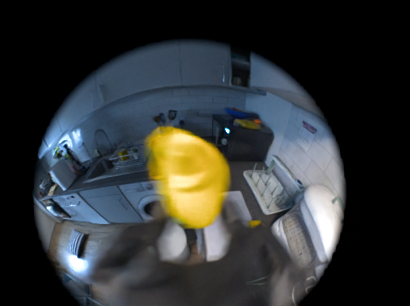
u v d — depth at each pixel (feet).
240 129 1.827
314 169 1.000
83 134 2.631
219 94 2.409
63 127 1.393
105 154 3.466
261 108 1.970
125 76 1.140
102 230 4.504
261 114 2.075
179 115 2.958
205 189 0.253
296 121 1.087
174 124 3.165
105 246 0.180
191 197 0.263
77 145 2.869
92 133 2.757
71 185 2.488
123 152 2.570
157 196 2.964
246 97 2.378
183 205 0.285
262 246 0.236
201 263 0.170
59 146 1.698
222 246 1.342
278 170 2.009
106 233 4.412
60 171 1.930
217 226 1.537
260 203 1.657
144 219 4.181
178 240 2.395
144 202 3.044
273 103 1.480
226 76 1.360
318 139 0.748
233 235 0.212
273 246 0.169
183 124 3.128
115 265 0.169
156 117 2.537
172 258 0.181
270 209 1.613
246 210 1.665
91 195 2.777
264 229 0.213
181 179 0.219
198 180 0.211
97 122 2.508
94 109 1.507
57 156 1.944
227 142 2.150
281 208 1.595
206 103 2.669
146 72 1.198
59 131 1.395
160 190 2.921
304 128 0.967
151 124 3.086
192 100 2.584
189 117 3.035
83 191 2.585
